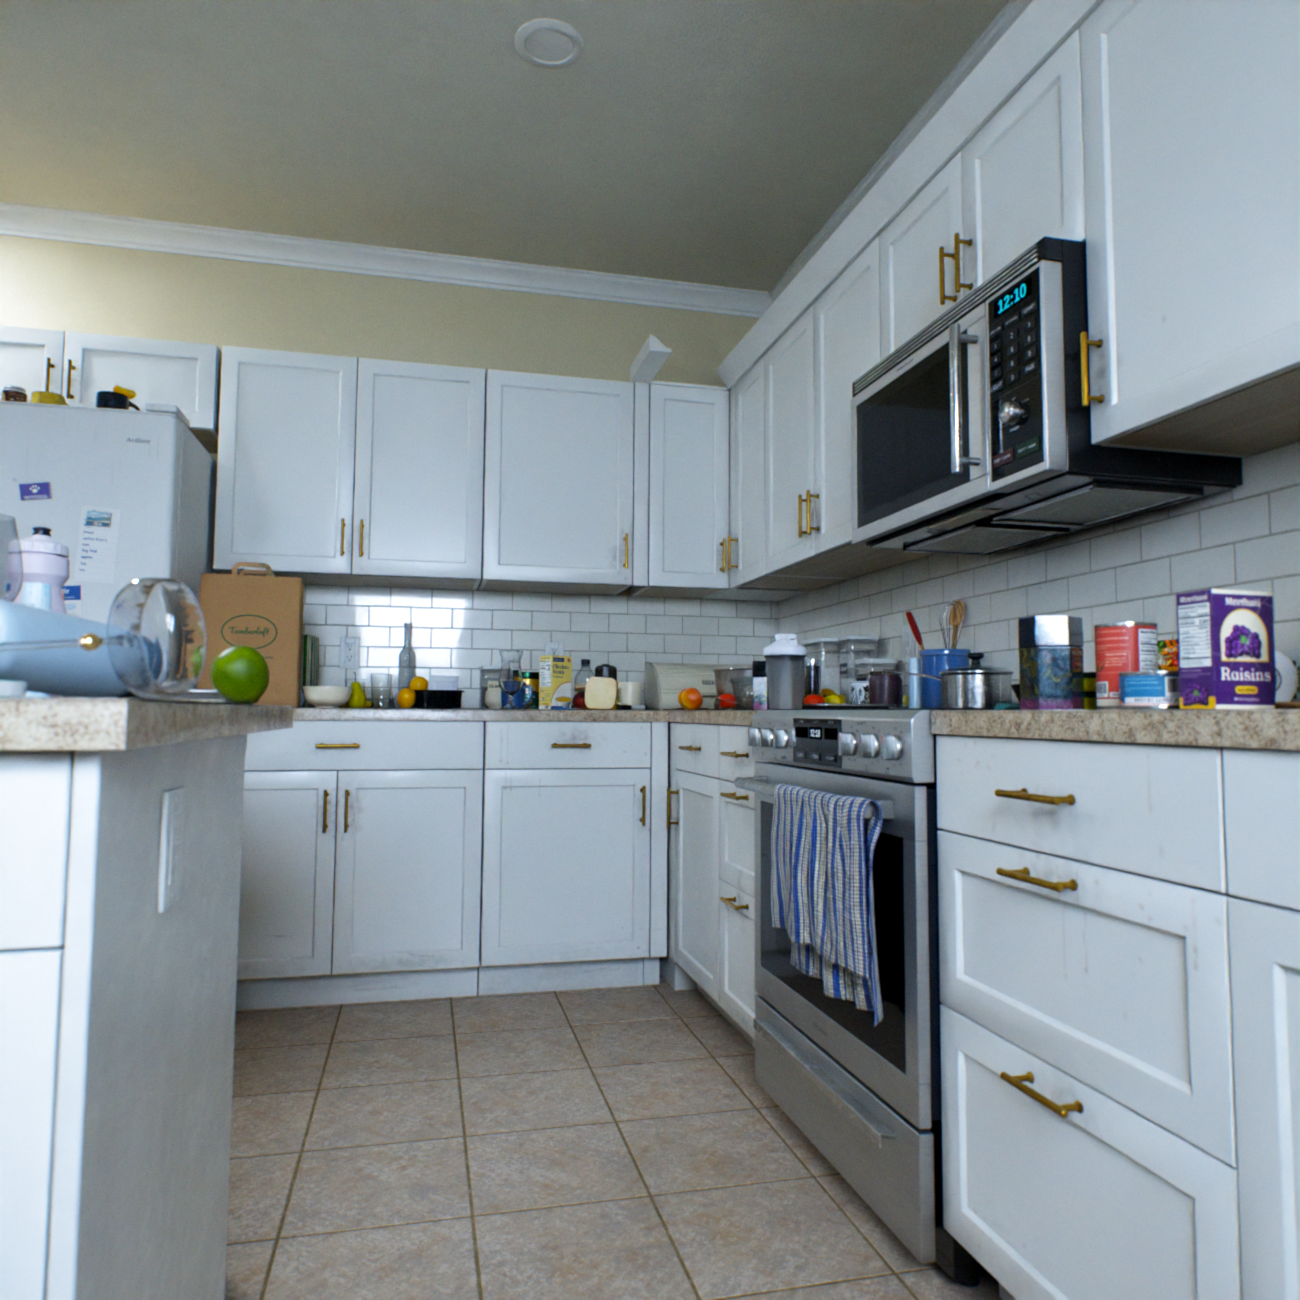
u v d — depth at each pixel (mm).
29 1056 708
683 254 3628
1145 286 1521
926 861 1505
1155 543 1902
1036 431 1635
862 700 2744
